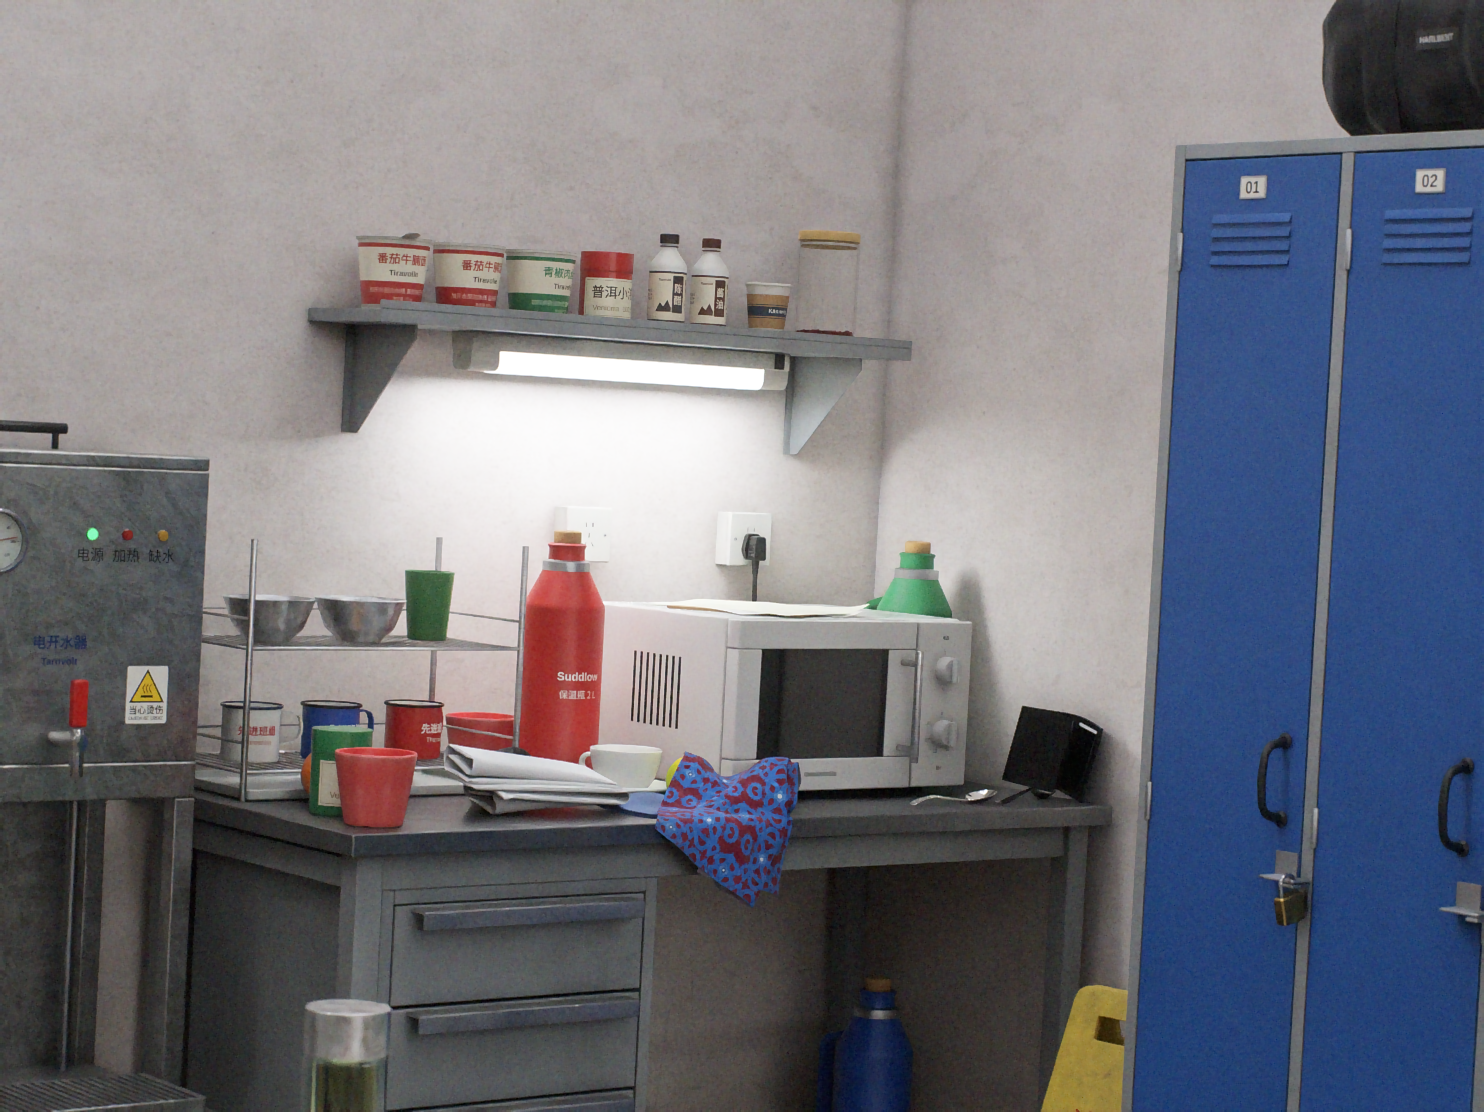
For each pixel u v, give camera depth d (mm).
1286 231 4257
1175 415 4408
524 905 4451
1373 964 4121
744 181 5369
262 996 4570
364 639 4759
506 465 5115
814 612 5028
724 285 5208
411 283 4820
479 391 5077
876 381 5566
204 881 4703
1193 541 4377
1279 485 4260
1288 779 4237
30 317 4611
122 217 4689
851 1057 5199
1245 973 4288
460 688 5087
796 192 5437
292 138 4851
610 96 5196
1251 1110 4275
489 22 5050
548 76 5122
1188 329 4392
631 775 4806
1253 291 4303
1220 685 4333
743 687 4867
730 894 4635
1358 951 4140
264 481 4855
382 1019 2623
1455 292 4042
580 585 4924
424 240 4823
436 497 5040
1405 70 4245
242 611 4647
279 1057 4531
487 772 4537
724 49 5329
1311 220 4227
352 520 4951
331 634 4940
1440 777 4044
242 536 4837
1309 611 4216
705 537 5362
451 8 5006
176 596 4451
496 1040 4463
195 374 4775
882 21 5529
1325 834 4187
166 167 4727
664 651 4998
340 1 4887
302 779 4574
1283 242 4263
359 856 4273
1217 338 4351
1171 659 4404
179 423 4763
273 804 4545
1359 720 4147
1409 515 4091
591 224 5188
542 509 5162
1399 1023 4086
